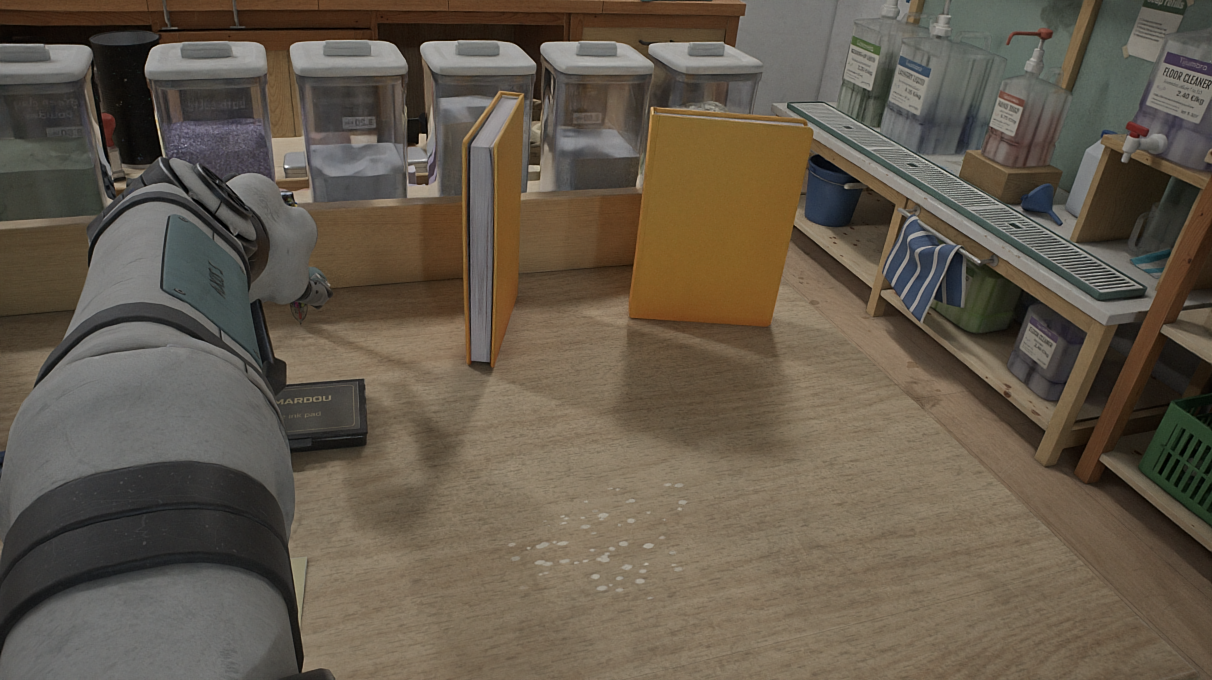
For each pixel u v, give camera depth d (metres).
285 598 0.207
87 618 0.173
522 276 0.956
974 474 0.717
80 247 0.793
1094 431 2.102
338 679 0.503
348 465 0.664
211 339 0.282
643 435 0.725
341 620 0.539
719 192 0.820
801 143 0.794
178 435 0.213
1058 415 2.132
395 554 0.590
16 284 0.791
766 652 0.544
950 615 0.582
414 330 0.840
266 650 0.183
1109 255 2.236
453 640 0.533
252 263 0.516
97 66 1.314
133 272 0.315
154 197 0.410
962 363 2.605
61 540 0.185
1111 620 0.587
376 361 0.789
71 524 0.188
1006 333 2.569
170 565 0.186
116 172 1.333
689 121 0.785
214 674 0.169
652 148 0.799
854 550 0.629
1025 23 2.714
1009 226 2.301
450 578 0.575
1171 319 1.899
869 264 2.910
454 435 0.705
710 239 0.846
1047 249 2.186
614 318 0.892
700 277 0.869
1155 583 1.860
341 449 0.679
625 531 0.626
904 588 0.600
